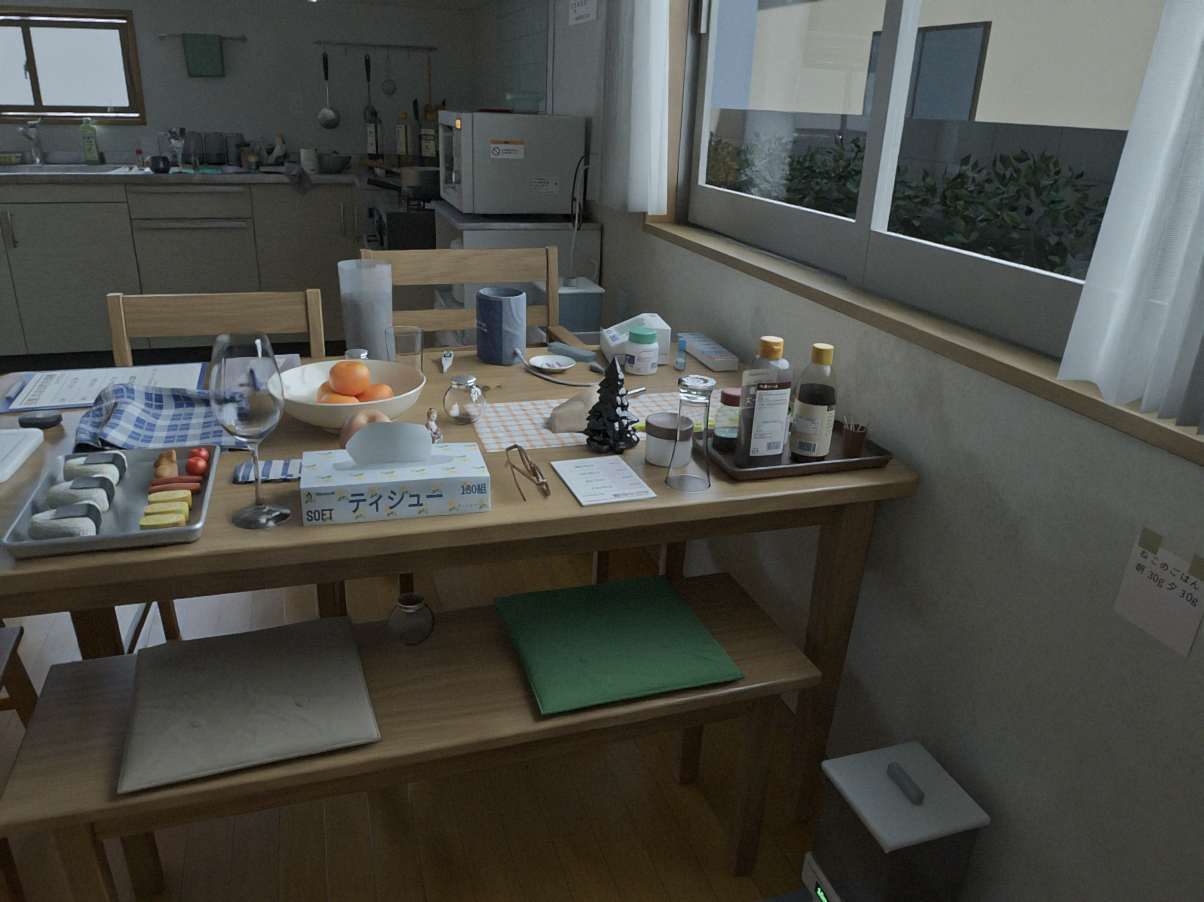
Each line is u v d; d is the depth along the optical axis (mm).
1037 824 1140
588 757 1703
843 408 1501
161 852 1438
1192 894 924
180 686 1149
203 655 1217
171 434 1279
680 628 1332
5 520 1025
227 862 1427
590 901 1391
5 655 1448
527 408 1476
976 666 1232
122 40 3968
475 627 1360
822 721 1474
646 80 2041
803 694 1475
